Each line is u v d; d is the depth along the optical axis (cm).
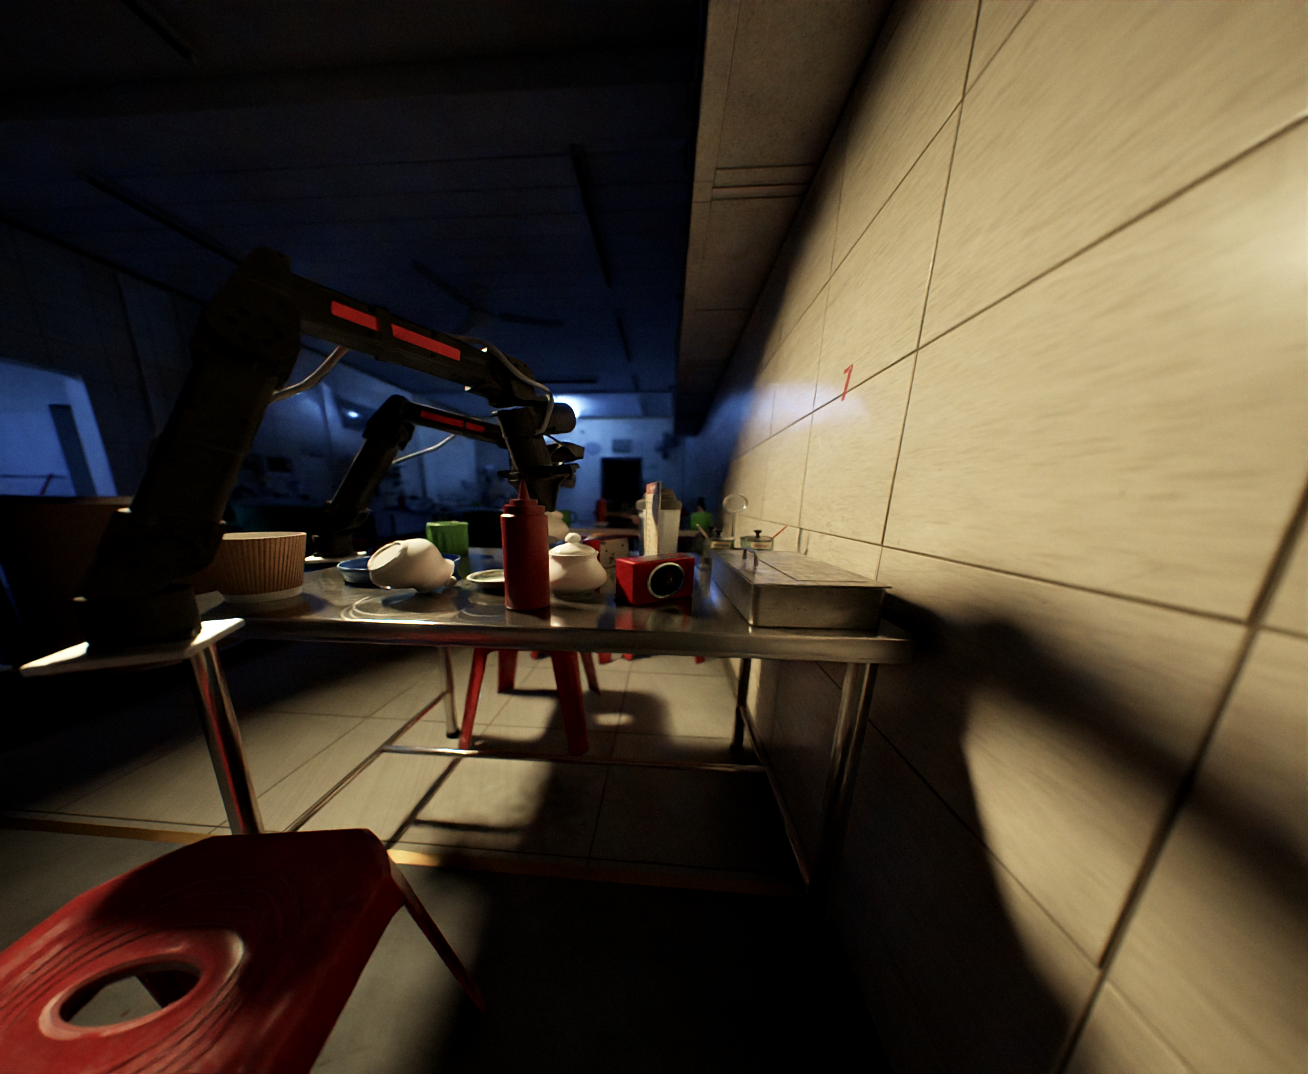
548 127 169.4
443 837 76.5
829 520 62.6
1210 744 18.5
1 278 246.9
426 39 147.3
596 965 55.9
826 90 60.8
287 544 47.1
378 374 556.0
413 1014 50.3
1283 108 17.1
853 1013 48.9
